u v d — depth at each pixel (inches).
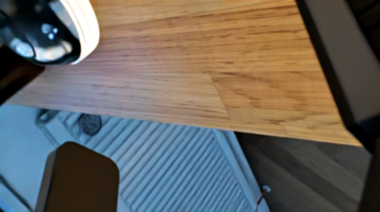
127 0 9.62
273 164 73.63
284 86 8.53
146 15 9.59
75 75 14.19
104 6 10.33
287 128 9.43
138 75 11.70
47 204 3.71
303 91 8.31
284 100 8.83
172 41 9.70
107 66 12.41
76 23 10.34
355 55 1.98
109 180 4.47
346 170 62.95
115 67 12.16
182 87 10.80
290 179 73.76
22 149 43.50
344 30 2.10
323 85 7.89
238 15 7.93
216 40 8.78
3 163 42.00
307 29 2.31
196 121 11.58
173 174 56.76
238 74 9.12
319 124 8.71
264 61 8.37
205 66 9.62
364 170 60.55
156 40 10.04
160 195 54.92
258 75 8.77
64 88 15.58
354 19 2.18
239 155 75.94
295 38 7.50
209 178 63.34
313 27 2.28
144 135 51.92
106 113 14.89
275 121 9.51
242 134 72.81
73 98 15.75
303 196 75.12
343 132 8.45
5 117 41.87
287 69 8.15
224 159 66.53
